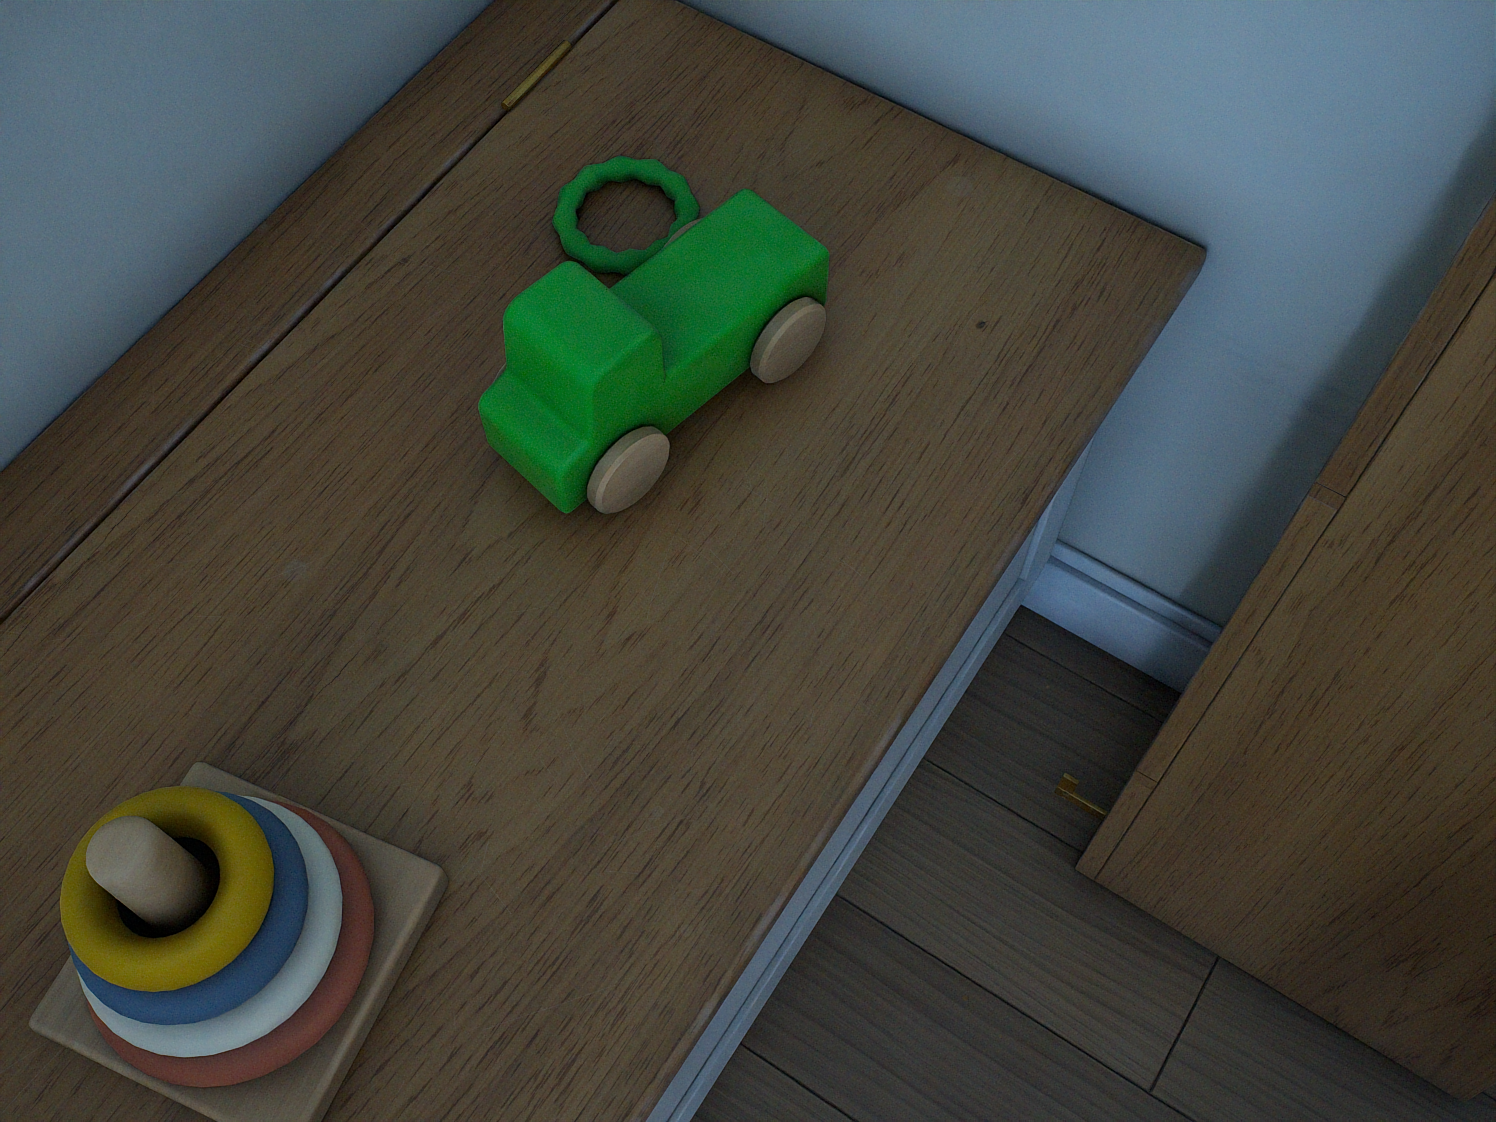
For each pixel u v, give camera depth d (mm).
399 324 781
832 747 671
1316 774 878
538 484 705
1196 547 1030
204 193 770
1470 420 660
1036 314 784
